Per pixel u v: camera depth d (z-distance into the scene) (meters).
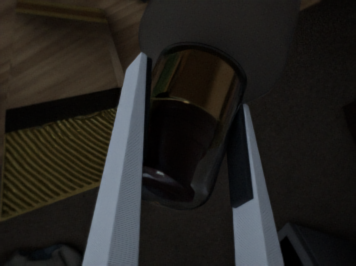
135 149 0.096
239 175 0.118
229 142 0.128
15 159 0.250
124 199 0.087
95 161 0.283
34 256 1.660
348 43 1.471
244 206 0.115
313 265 1.765
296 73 1.490
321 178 1.851
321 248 1.924
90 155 0.281
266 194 0.115
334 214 2.028
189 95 0.116
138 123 0.101
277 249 0.106
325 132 1.694
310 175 1.822
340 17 1.402
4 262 1.669
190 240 1.874
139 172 0.093
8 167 0.247
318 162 1.787
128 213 0.086
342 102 1.623
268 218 0.110
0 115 0.457
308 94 1.559
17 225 1.575
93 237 0.088
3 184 0.244
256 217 0.110
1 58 0.421
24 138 0.255
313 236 1.975
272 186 1.802
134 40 0.445
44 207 1.557
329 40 1.444
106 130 0.290
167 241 1.839
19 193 0.249
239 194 0.116
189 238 1.864
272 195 1.836
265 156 1.688
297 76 1.499
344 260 1.960
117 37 0.439
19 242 1.627
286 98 1.544
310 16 1.372
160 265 1.923
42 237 1.642
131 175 0.091
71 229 1.655
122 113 0.106
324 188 1.896
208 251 1.951
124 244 0.081
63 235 1.663
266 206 0.113
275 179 1.781
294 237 1.888
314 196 1.911
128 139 0.096
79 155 0.276
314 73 1.510
